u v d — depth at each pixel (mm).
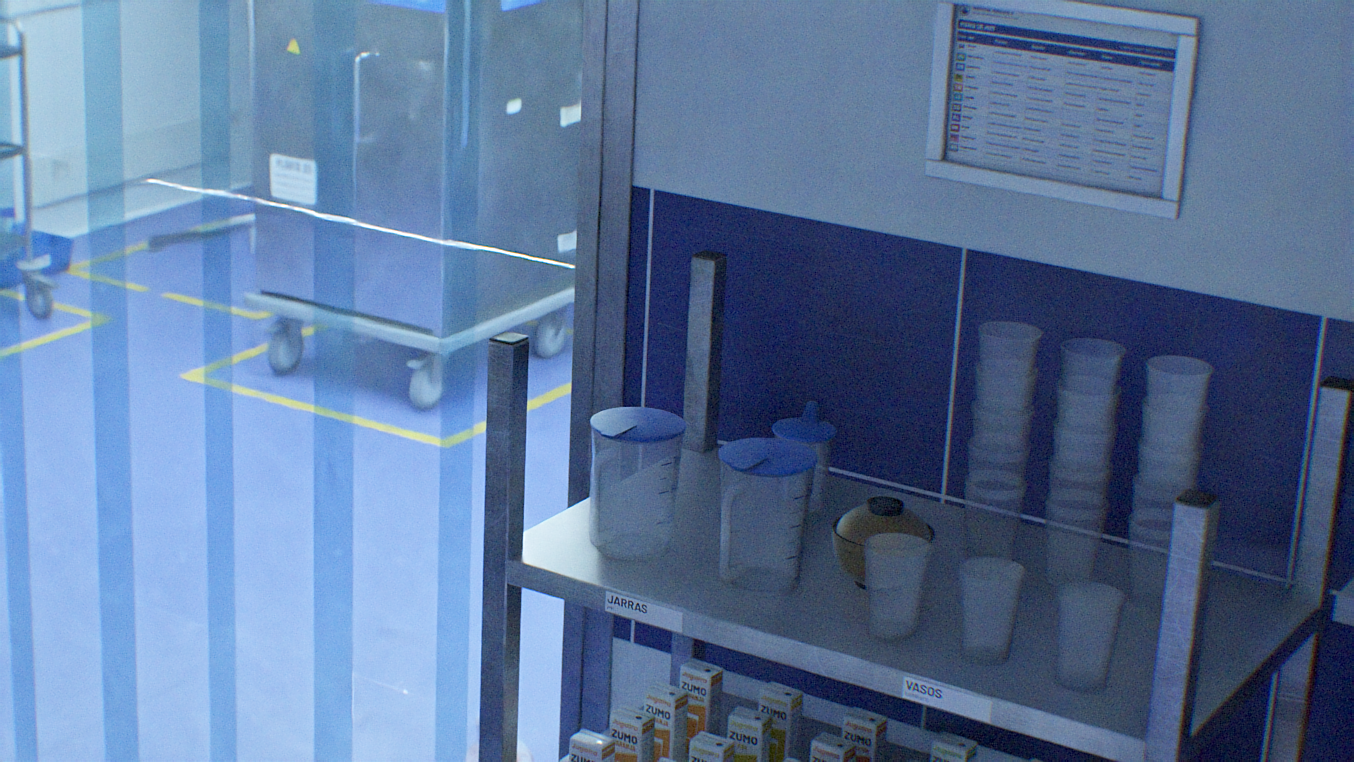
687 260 3364
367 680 5774
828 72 3173
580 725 3665
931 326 3183
